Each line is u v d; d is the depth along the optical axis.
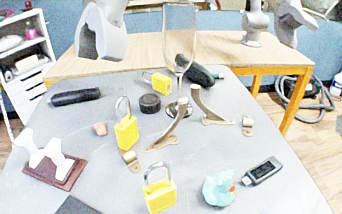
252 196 0.253
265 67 0.676
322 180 1.147
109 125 0.379
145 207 0.246
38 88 1.208
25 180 0.267
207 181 0.254
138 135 0.348
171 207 0.246
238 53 0.730
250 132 0.353
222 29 1.572
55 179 0.265
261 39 0.889
